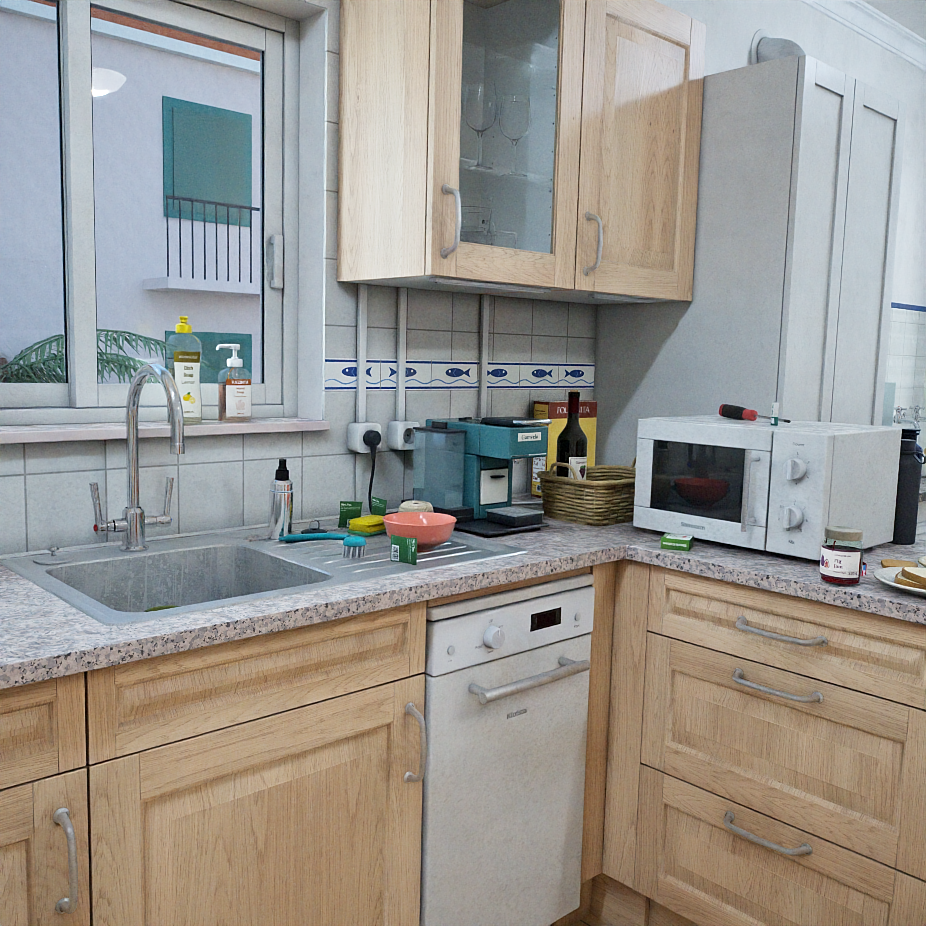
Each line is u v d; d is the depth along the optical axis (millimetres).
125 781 1286
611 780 2041
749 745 1781
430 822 1681
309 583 1671
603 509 2144
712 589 1820
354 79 2023
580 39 2102
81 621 1310
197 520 1945
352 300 2153
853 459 1826
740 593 1774
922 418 4271
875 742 1604
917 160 4160
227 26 1998
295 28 2102
